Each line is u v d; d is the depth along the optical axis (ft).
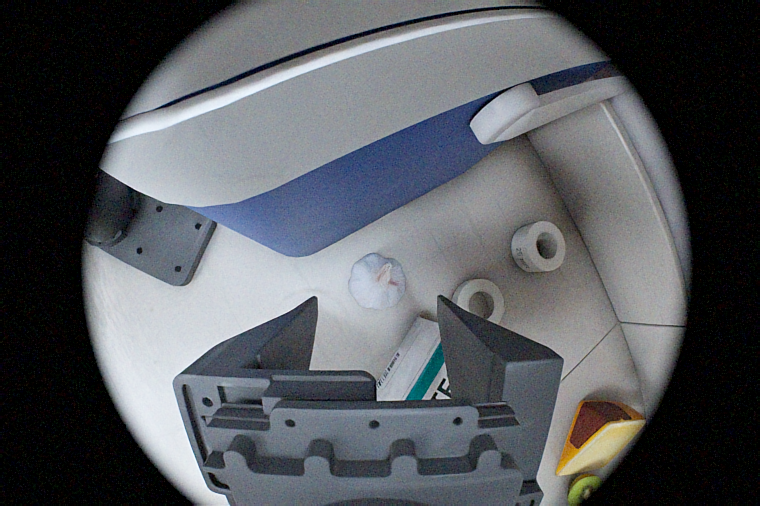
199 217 0.708
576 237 1.023
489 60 0.195
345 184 0.326
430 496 0.191
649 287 0.842
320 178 0.263
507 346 0.291
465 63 0.183
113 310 0.663
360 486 0.187
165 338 0.693
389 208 0.750
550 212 1.004
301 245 0.565
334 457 0.200
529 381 0.261
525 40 0.186
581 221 0.988
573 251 1.013
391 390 0.678
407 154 0.348
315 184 0.271
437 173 0.627
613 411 0.884
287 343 0.354
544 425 0.272
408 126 0.244
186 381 0.229
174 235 0.689
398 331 0.838
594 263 1.026
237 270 0.753
